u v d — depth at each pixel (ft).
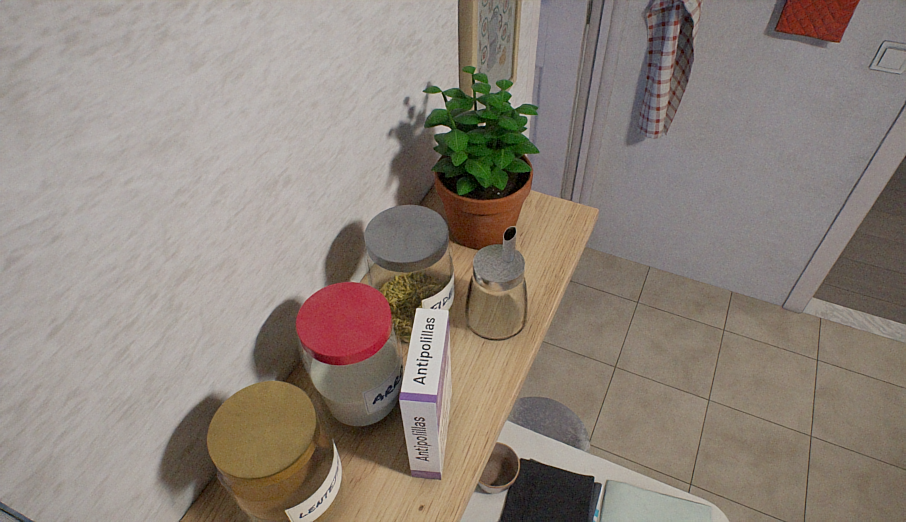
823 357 7.392
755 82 6.149
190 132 1.368
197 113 1.369
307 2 1.597
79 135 1.123
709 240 7.723
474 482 1.850
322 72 1.755
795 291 7.631
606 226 8.299
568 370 7.332
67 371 1.260
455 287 2.368
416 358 1.600
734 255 7.714
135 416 1.485
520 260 2.057
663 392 7.105
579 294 8.129
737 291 8.090
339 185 2.039
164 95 1.270
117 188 1.235
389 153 2.303
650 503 3.765
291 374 2.112
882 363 7.321
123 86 1.175
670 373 7.278
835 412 6.890
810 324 7.731
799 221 6.997
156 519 1.684
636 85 6.723
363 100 2.011
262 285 1.809
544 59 6.595
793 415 6.874
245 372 1.867
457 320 2.260
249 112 1.525
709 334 7.653
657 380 7.216
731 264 7.830
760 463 6.498
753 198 7.051
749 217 7.245
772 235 7.277
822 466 6.464
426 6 2.208
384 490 1.830
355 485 1.842
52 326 1.195
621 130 7.189
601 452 6.617
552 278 2.392
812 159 6.437
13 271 1.087
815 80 5.893
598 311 7.931
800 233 7.097
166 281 1.442
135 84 1.198
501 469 3.915
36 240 1.109
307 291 2.061
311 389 2.070
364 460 1.895
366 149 2.132
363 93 1.997
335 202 2.050
